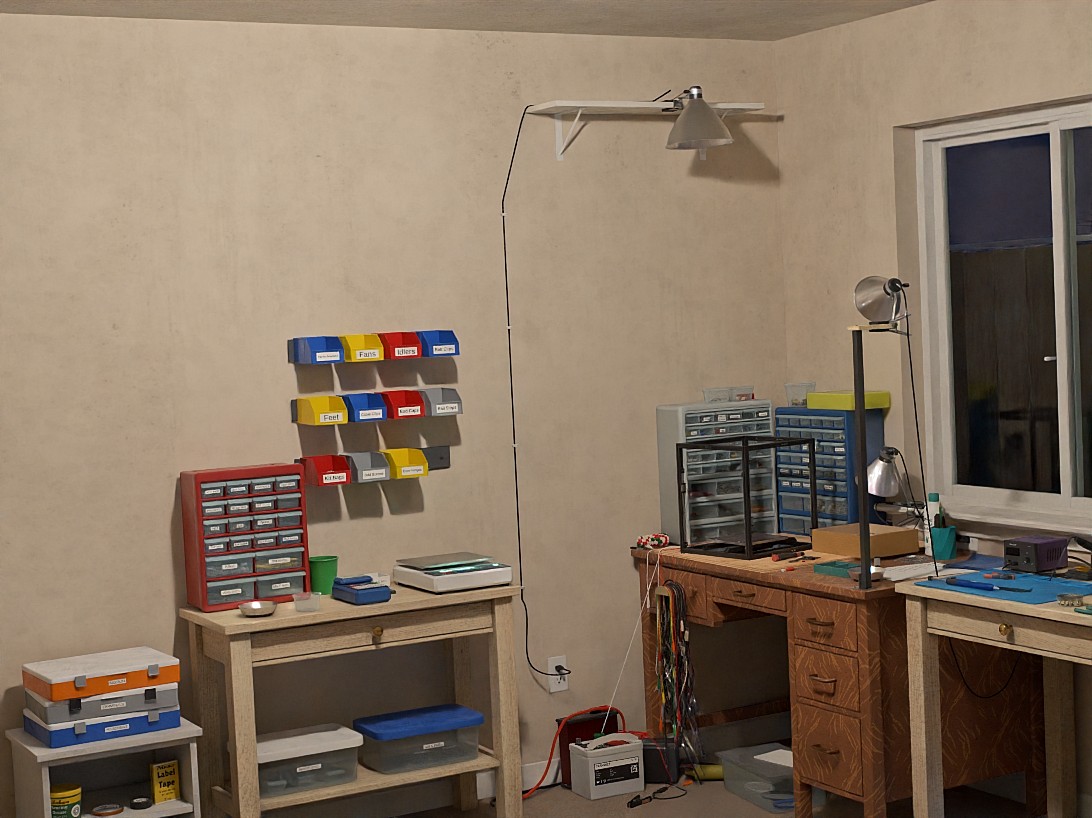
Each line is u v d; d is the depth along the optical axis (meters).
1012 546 5.026
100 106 5.087
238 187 5.294
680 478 5.705
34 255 5.009
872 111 5.801
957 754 5.122
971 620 4.726
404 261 5.563
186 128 5.212
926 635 4.882
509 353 5.747
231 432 5.305
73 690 4.764
